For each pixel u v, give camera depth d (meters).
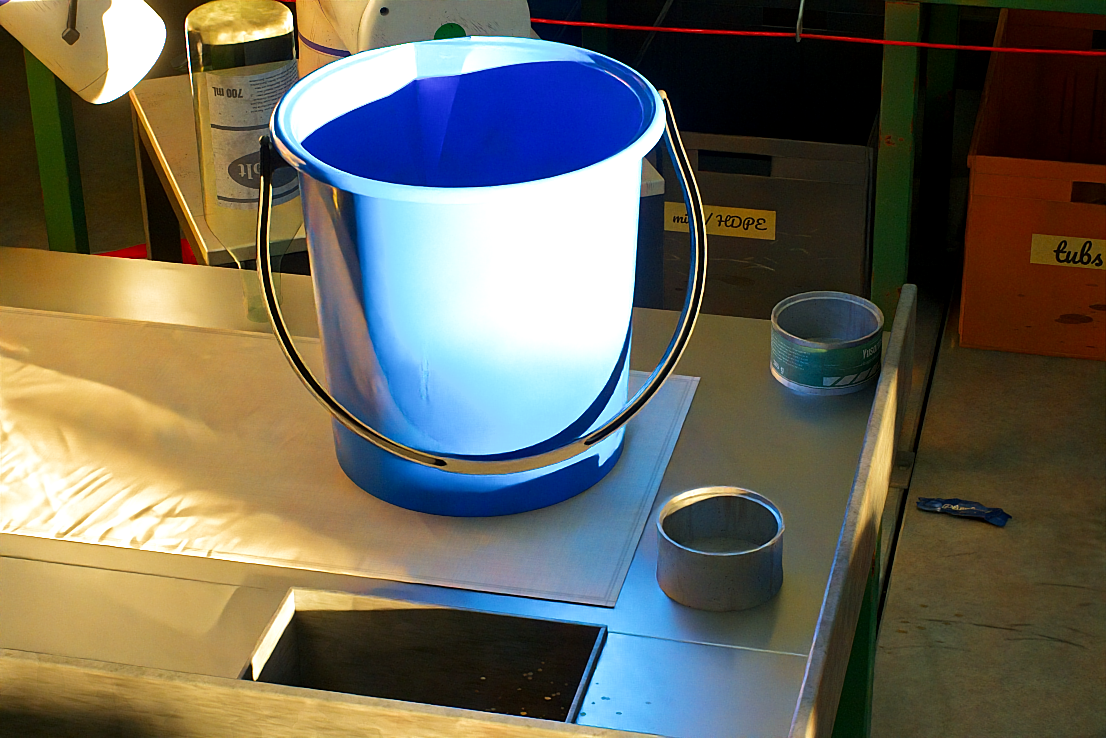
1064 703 3.003
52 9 2.106
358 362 1.727
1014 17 4.125
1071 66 4.143
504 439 1.727
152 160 2.550
